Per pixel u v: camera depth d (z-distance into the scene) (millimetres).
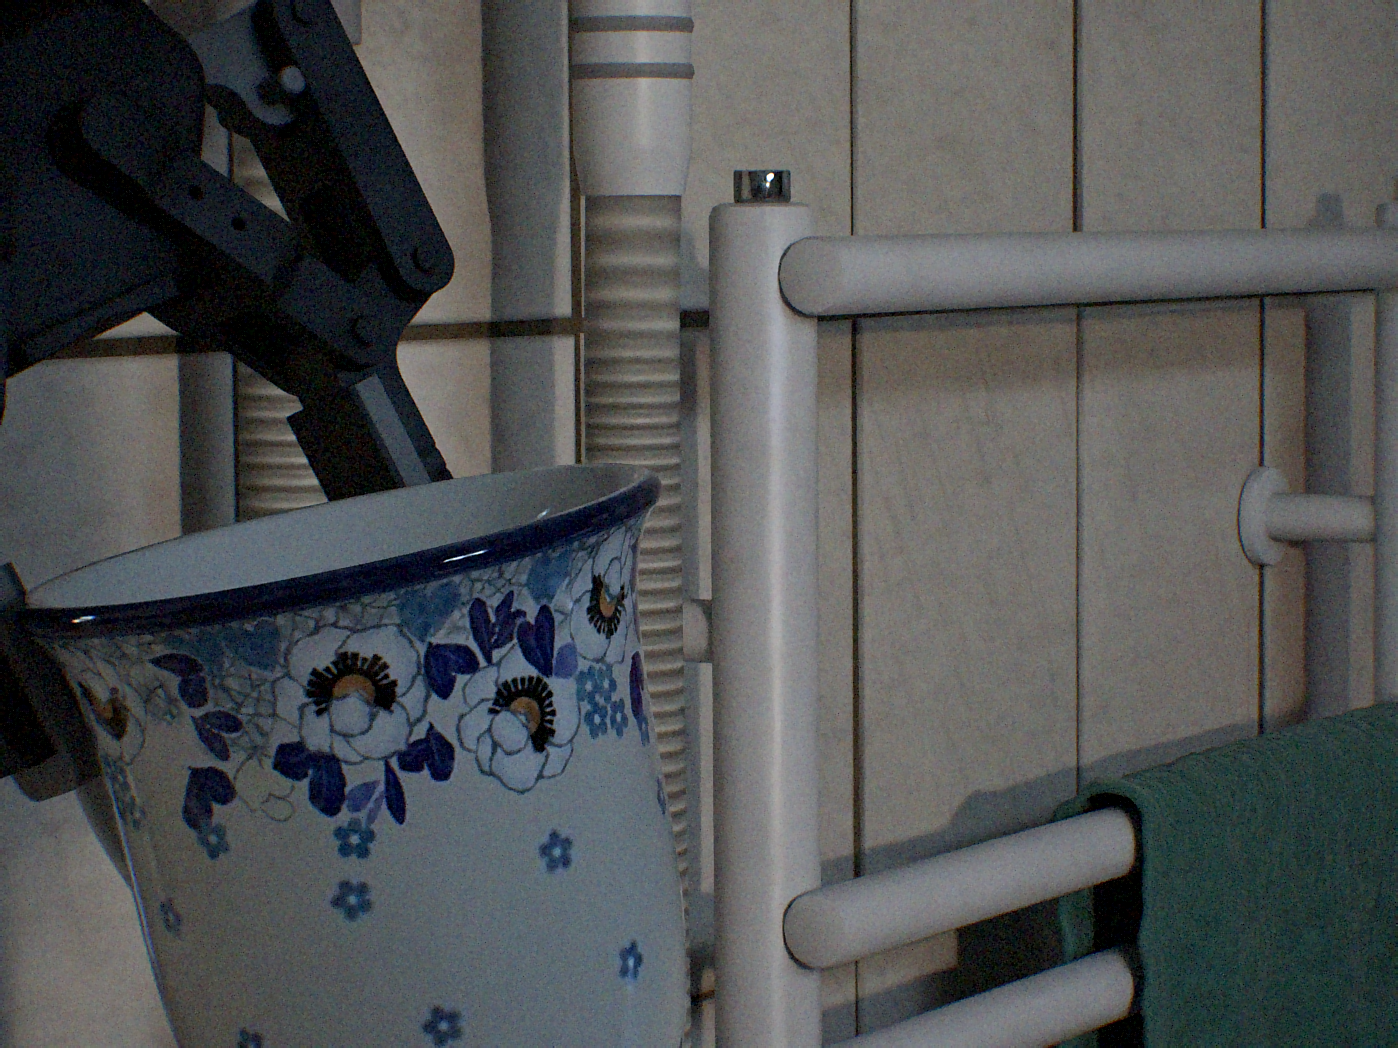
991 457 1388
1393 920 1428
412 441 710
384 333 706
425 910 617
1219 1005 1298
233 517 1043
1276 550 1574
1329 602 1637
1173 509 1511
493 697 617
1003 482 1397
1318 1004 1371
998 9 1383
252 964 623
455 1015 620
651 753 648
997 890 1194
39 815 983
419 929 617
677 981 651
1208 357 1533
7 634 655
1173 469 1510
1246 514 1557
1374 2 1656
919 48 1337
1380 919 1423
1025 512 1411
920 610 1350
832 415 1297
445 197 1116
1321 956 1371
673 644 1073
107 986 1006
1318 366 1620
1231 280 1322
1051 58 1417
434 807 615
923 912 1156
